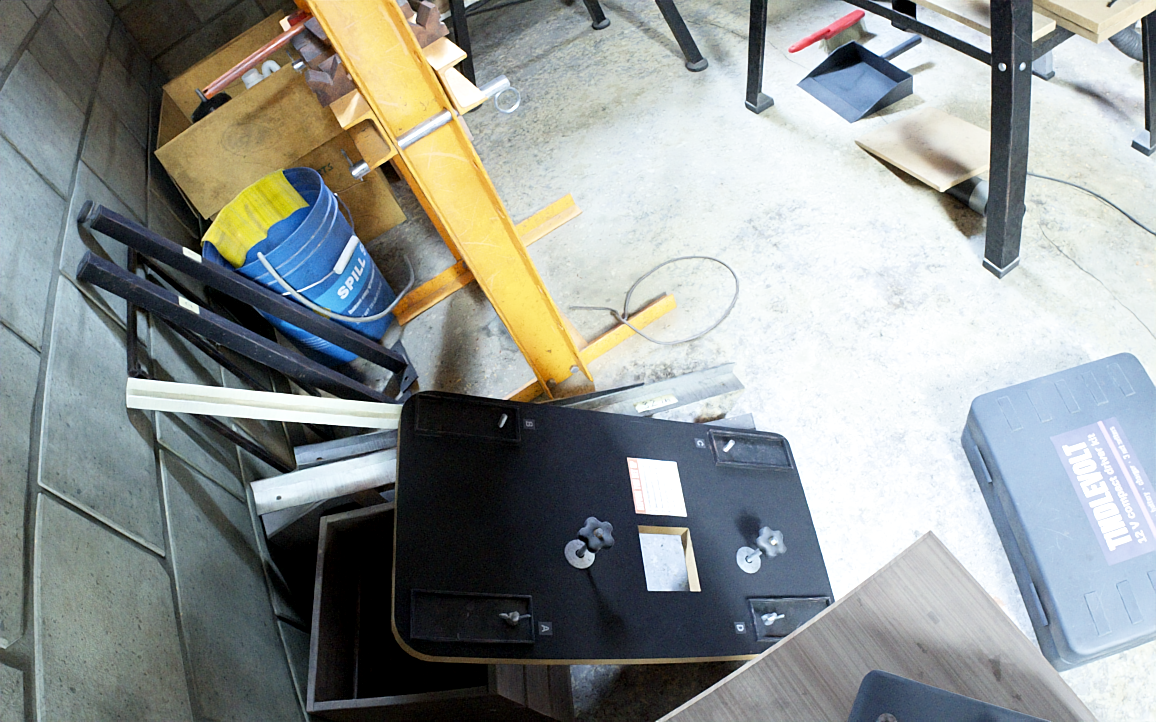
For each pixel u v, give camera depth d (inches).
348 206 68.59
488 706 31.61
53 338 30.39
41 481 24.12
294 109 58.96
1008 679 7.55
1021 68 35.43
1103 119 49.32
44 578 21.22
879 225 51.42
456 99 32.59
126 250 44.44
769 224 55.28
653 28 79.18
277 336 68.66
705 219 57.97
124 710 20.97
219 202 61.06
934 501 38.42
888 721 6.66
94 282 36.27
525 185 68.78
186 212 62.73
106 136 51.88
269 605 35.85
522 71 82.78
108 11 73.07
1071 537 30.30
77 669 20.11
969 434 37.61
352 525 38.51
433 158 36.68
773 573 36.64
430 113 34.89
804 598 35.72
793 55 67.49
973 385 41.50
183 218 60.86
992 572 34.81
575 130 71.56
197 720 24.54
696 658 32.45
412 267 67.32
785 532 38.67
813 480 42.07
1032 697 7.31
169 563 29.70
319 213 53.51
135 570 26.65
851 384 44.83
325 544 37.33
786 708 8.43
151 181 57.47
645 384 50.58
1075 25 34.50
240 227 59.45
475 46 91.43
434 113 34.99
